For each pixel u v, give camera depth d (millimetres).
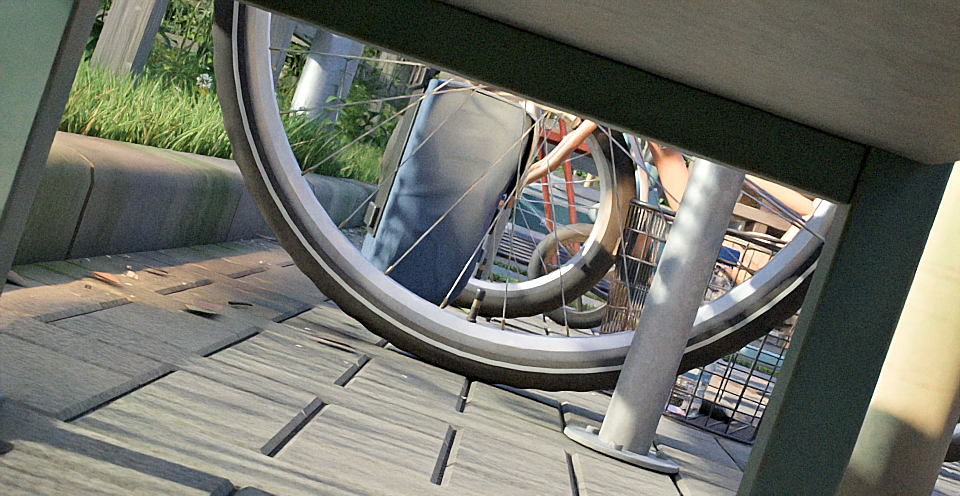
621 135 2723
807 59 616
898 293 836
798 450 839
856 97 675
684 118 843
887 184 836
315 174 4218
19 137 849
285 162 1799
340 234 1812
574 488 1342
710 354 1784
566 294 2758
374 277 1811
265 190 1792
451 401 1571
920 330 1085
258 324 1657
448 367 1814
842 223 844
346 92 5311
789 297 1766
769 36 592
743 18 572
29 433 871
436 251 2237
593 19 712
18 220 873
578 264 2760
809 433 839
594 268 2747
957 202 1083
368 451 1160
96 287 1525
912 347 1085
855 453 1089
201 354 1352
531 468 1327
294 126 3873
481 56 846
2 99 849
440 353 1805
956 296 1085
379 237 2249
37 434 875
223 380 1244
